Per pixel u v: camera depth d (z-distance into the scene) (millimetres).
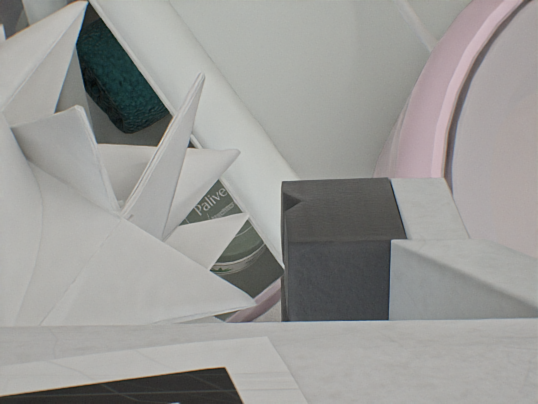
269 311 783
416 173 366
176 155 125
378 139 466
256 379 69
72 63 569
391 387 69
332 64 471
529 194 418
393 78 472
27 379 69
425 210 116
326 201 118
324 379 70
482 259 105
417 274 107
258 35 472
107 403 67
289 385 68
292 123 466
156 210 127
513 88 376
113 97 765
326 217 115
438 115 367
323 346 73
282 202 121
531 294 98
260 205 358
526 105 425
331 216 115
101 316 116
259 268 800
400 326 77
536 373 70
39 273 118
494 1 377
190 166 133
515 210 417
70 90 597
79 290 118
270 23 473
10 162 116
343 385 69
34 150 120
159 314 116
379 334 75
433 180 122
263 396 67
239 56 470
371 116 468
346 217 115
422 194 119
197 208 743
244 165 359
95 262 119
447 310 105
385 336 75
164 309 116
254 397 67
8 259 116
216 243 151
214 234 151
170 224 134
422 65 473
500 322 77
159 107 778
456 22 381
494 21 376
